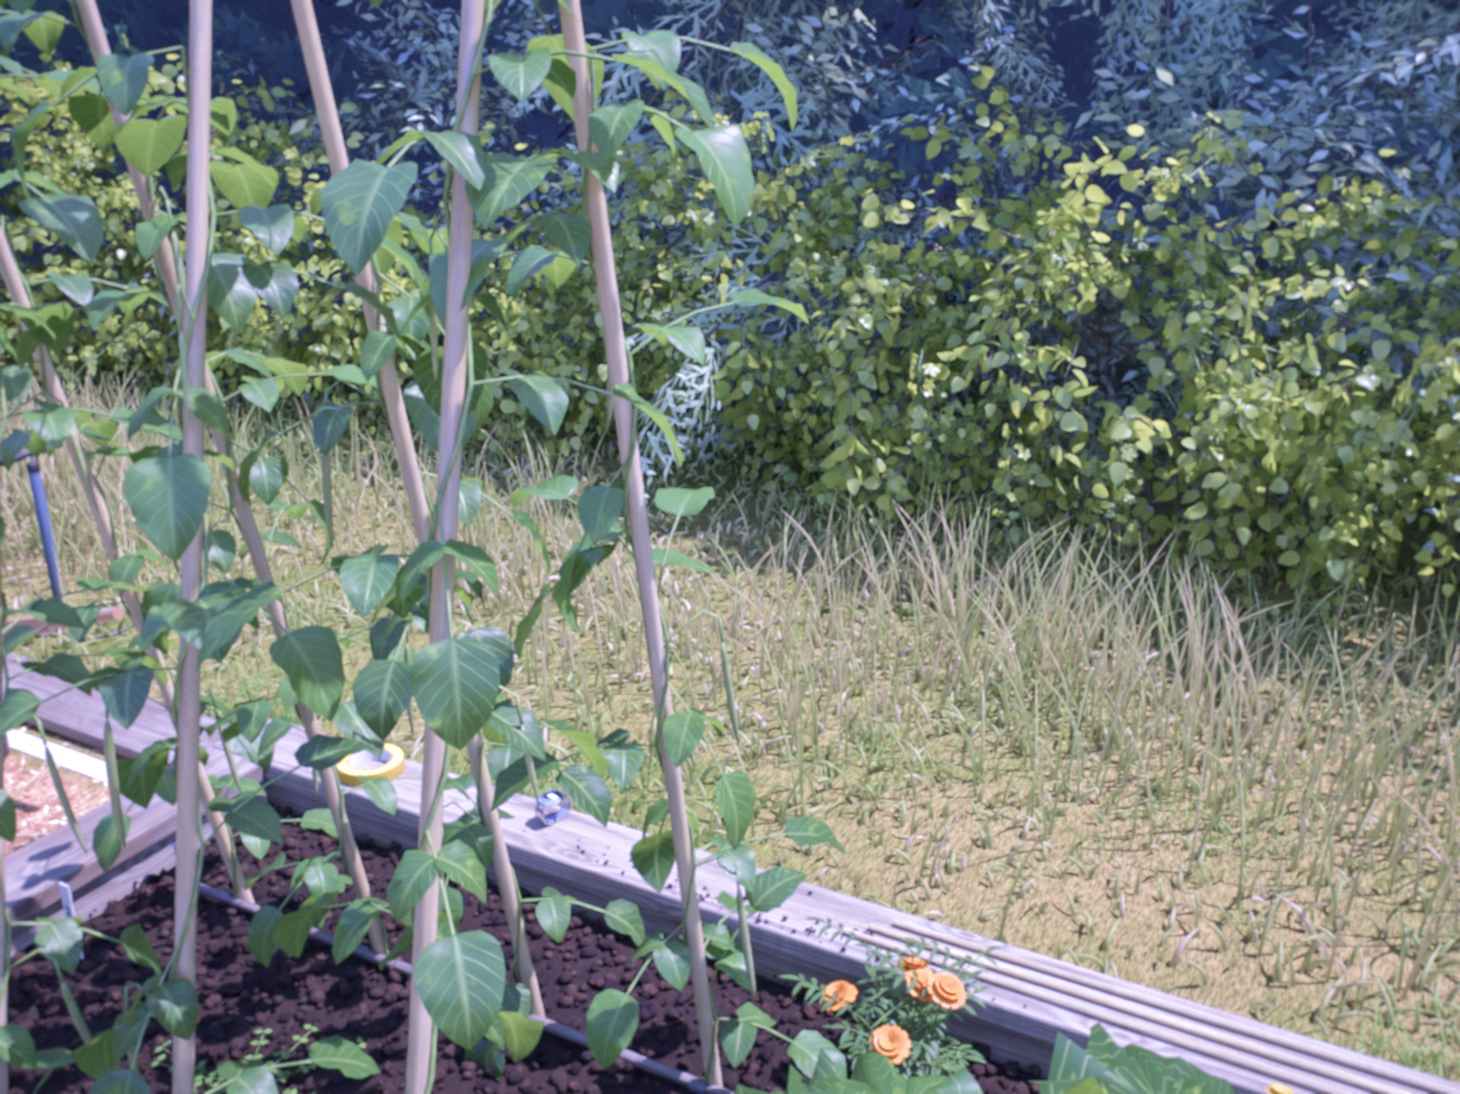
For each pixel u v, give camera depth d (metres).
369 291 1.222
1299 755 3.620
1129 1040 1.729
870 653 4.221
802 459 6.102
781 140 6.131
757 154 6.530
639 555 1.324
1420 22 6.052
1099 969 2.756
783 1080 1.777
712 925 1.711
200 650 1.016
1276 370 4.473
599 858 2.123
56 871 2.080
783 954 1.967
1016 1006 1.791
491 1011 0.986
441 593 1.063
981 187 5.252
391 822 2.309
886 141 5.606
